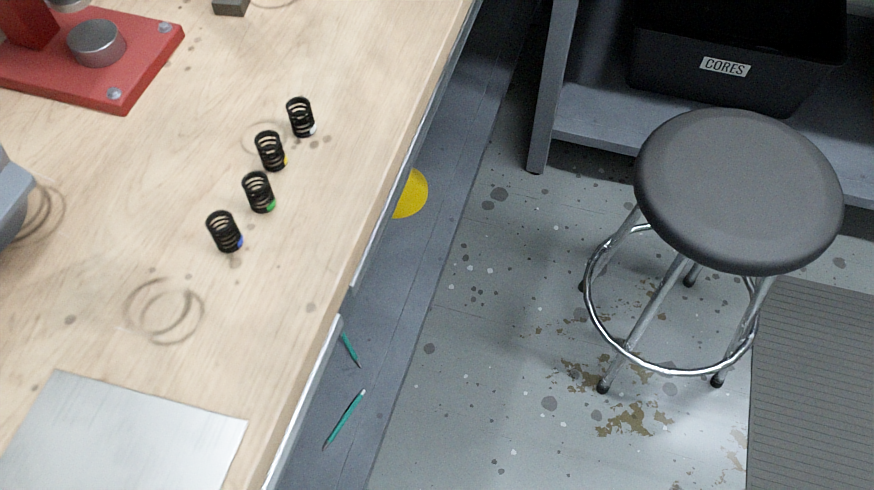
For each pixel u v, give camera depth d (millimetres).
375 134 777
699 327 1637
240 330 646
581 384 1561
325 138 773
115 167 752
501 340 1620
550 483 1444
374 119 789
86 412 599
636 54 1674
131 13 889
